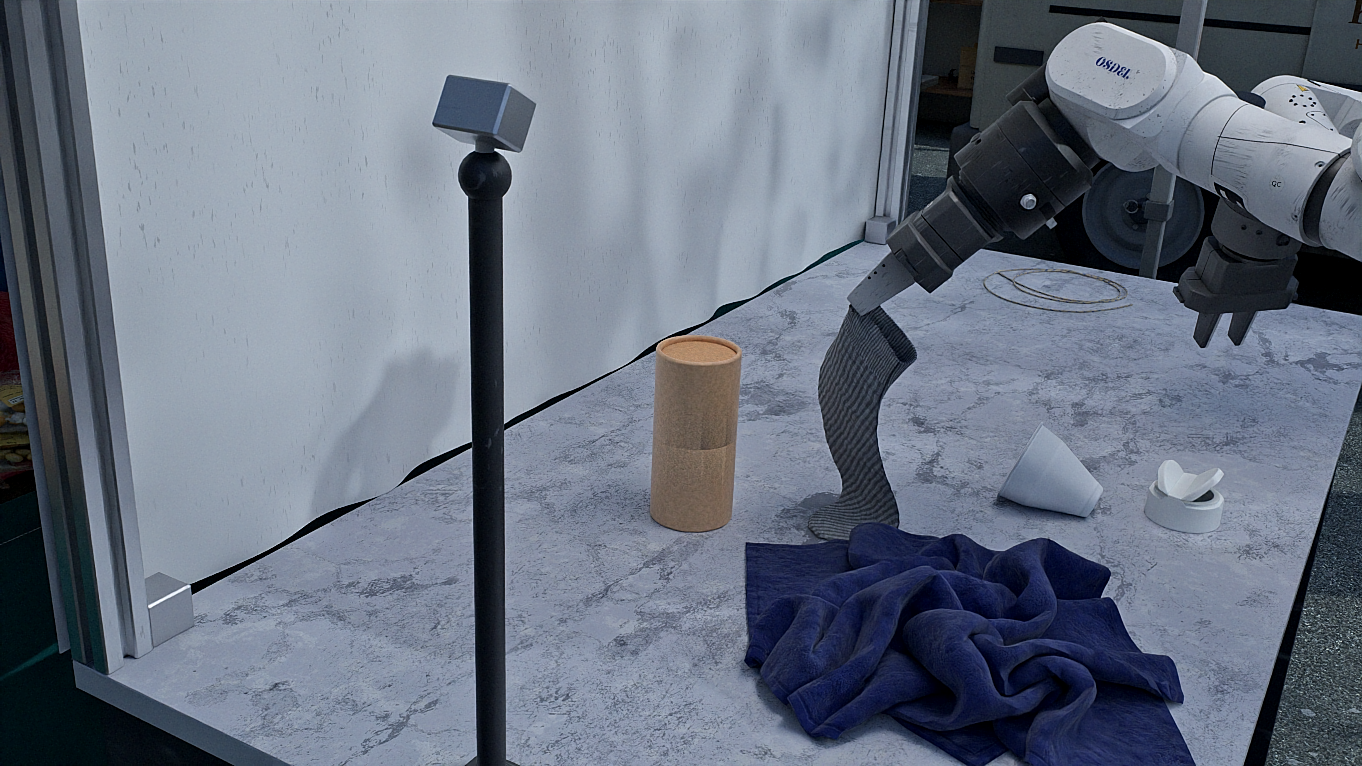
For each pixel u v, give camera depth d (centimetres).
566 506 121.8
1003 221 103.6
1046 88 106.1
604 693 94.6
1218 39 424.7
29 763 125.6
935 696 93.7
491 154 67.9
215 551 107.5
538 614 104.2
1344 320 183.8
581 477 127.6
